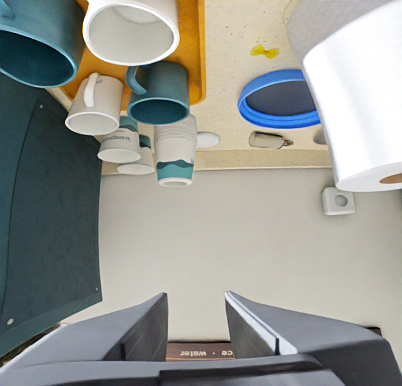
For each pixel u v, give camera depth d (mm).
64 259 377
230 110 470
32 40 222
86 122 363
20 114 276
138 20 221
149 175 689
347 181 189
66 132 405
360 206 648
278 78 323
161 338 83
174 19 164
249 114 457
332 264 609
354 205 610
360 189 225
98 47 186
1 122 244
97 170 551
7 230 253
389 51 147
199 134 565
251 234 639
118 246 639
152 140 603
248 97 417
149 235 646
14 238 261
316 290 592
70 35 186
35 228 310
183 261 626
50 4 178
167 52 198
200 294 601
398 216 634
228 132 573
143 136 559
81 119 357
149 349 65
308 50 202
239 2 211
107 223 657
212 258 626
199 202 665
